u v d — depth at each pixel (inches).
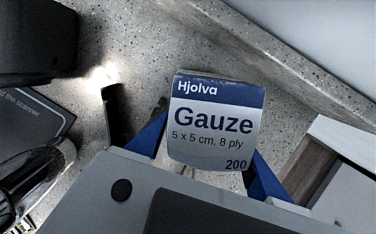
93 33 9.09
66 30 7.96
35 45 6.31
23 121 9.06
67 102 9.17
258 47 5.80
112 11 9.09
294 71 5.86
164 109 9.33
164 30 9.19
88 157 9.29
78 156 9.28
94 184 2.07
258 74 9.41
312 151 46.83
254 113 4.05
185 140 4.06
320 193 45.92
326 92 5.91
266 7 4.80
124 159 2.48
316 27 4.31
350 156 32.62
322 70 5.88
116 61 9.17
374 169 28.32
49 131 9.11
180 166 9.45
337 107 6.45
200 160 4.06
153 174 2.39
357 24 3.49
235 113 4.06
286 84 7.82
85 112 9.21
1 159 9.09
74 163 9.28
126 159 2.48
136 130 9.32
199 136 4.06
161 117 4.79
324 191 42.85
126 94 9.24
